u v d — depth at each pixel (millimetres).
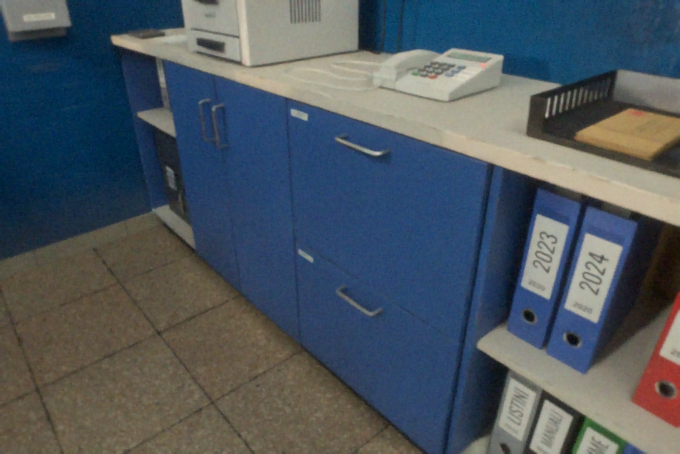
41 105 1824
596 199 765
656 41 921
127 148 2115
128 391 1435
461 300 880
